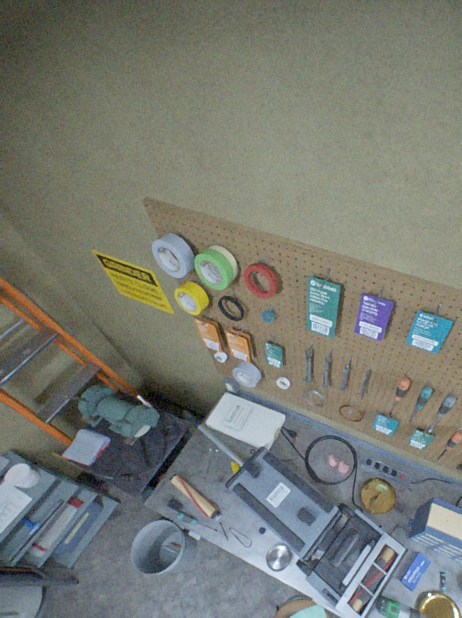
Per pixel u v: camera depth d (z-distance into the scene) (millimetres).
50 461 2178
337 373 1273
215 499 1604
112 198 1066
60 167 1055
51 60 772
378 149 627
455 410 1136
